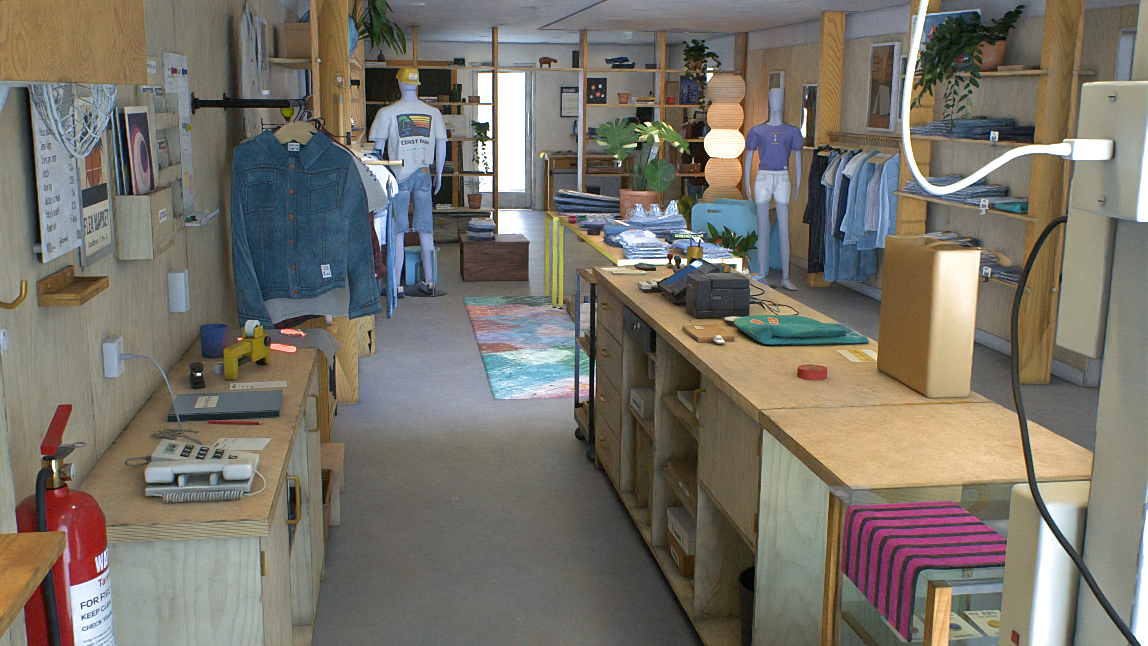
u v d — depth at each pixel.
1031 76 7.390
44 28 1.103
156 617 2.188
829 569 2.234
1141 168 0.658
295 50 6.373
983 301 8.091
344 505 4.796
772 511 2.892
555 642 3.614
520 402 6.435
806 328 3.635
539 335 8.221
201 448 2.420
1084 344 0.758
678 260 4.961
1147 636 0.725
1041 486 0.799
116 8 1.395
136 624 2.185
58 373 2.215
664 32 13.187
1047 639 0.784
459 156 14.486
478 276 10.577
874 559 1.984
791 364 3.291
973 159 8.191
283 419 2.823
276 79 6.542
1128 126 0.669
